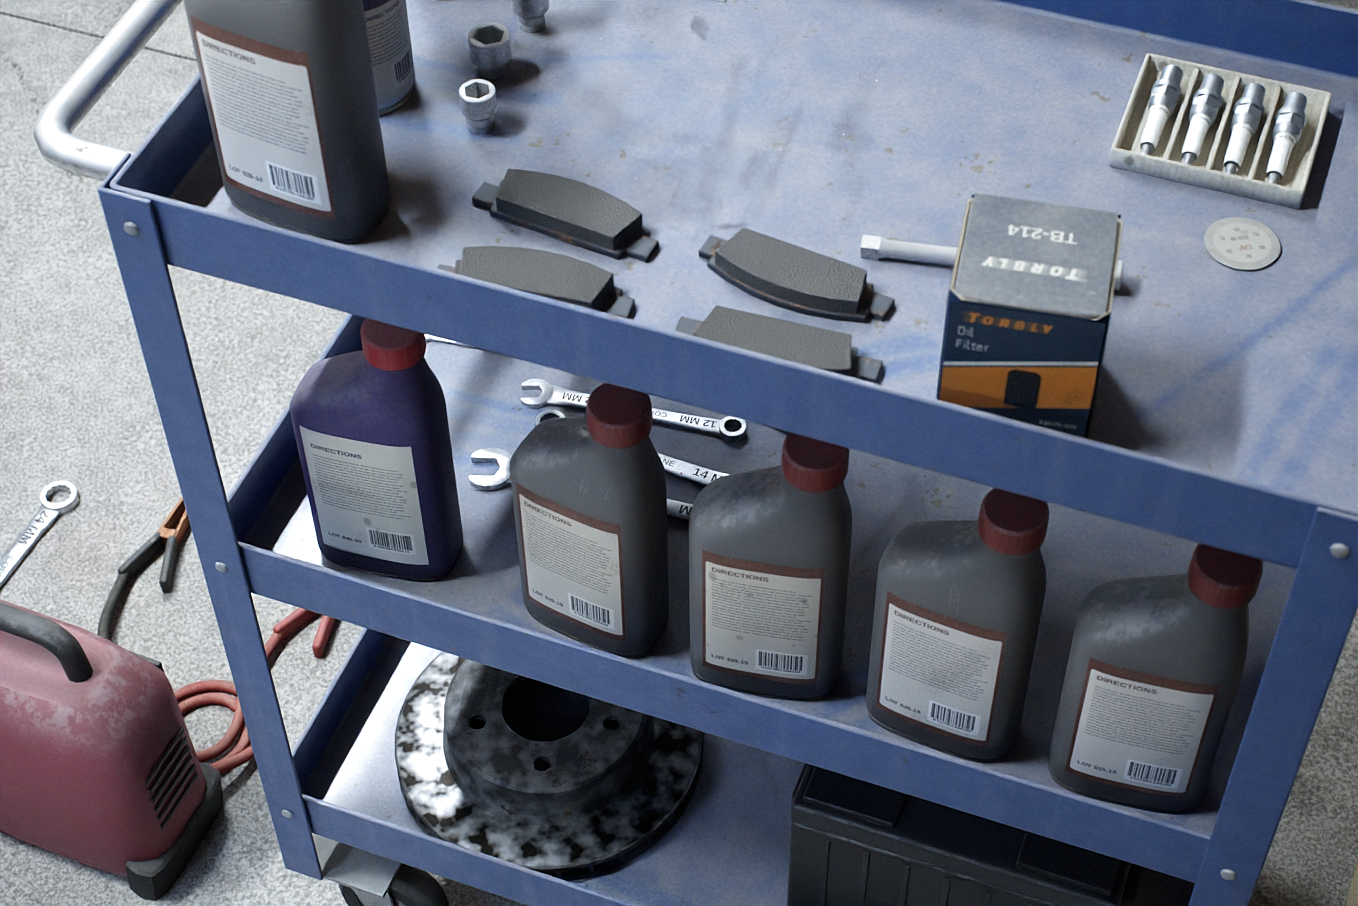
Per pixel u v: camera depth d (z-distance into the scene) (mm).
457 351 1708
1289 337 1263
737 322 1254
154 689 1880
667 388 1235
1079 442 1147
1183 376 1244
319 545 1567
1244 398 1232
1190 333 1266
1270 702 1236
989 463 1183
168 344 1370
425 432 1446
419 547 1528
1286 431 1216
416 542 1524
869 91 1411
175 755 1918
